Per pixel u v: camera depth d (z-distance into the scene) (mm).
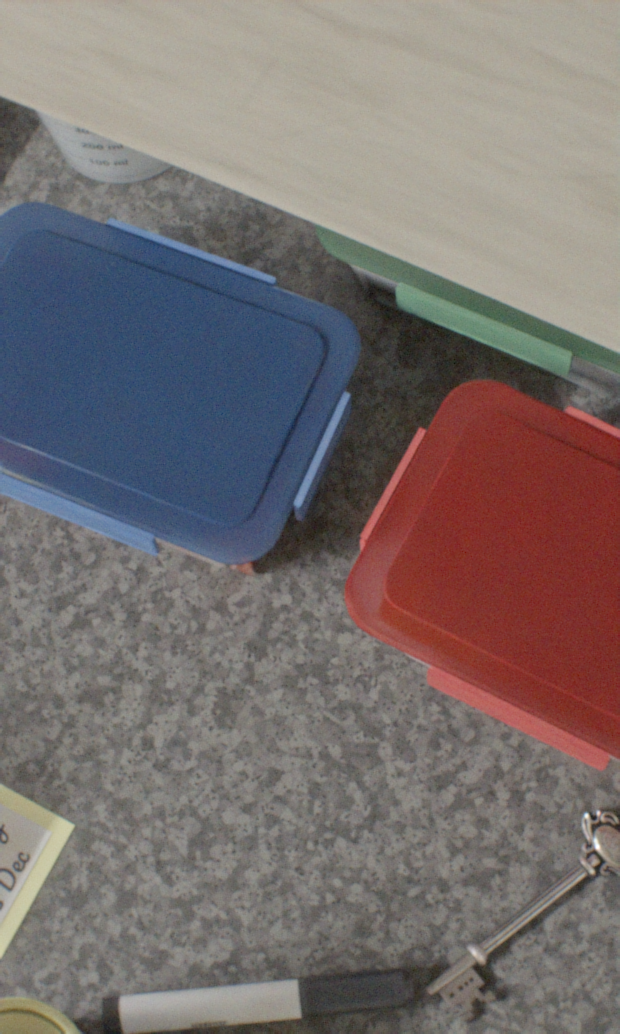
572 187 362
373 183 400
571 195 365
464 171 377
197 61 386
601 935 873
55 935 883
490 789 896
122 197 997
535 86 336
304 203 424
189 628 926
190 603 929
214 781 903
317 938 878
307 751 905
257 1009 853
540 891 880
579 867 876
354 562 932
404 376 960
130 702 916
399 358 963
